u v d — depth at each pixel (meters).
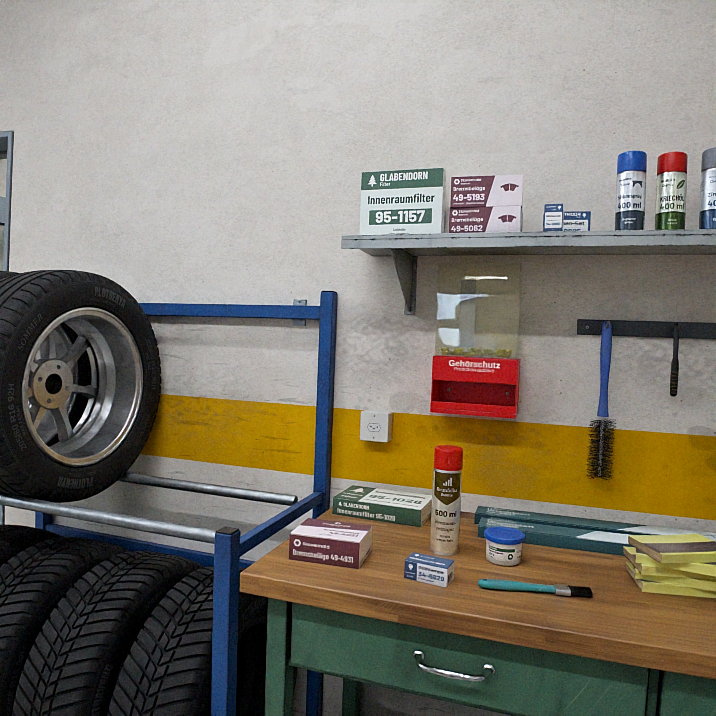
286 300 1.743
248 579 1.096
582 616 0.968
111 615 1.333
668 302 1.416
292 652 1.120
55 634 1.314
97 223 1.966
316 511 1.675
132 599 1.380
